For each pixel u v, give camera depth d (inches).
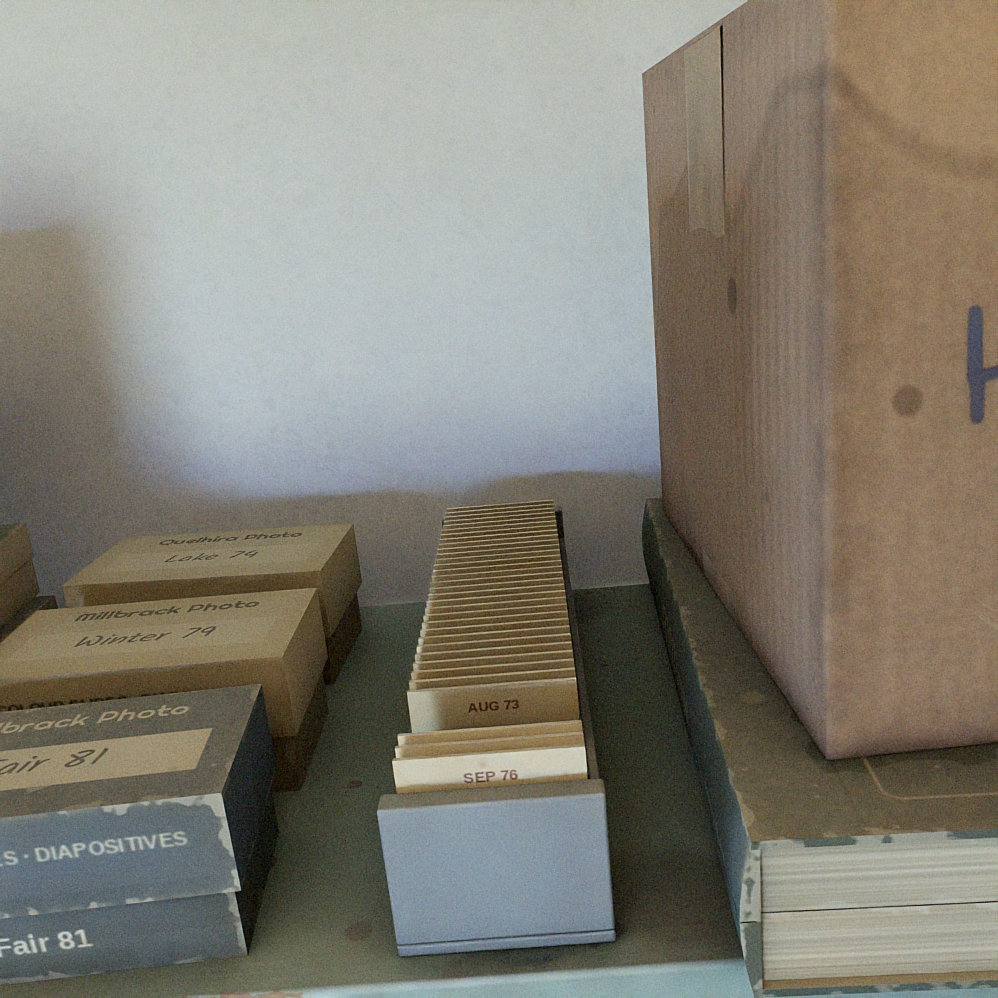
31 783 10.76
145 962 10.90
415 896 10.48
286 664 13.47
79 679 13.40
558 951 10.61
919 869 9.40
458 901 10.49
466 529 17.60
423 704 11.93
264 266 19.70
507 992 10.36
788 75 9.31
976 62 8.43
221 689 12.51
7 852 10.29
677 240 14.73
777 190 9.93
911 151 8.61
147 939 10.81
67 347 20.18
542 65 18.60
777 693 11.82
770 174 10.09
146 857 10.41
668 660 16.81
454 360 20.23
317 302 19.90
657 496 21.07
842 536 9.62
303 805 13.65
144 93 18.76
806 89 8.89
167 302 19.91
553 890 10.45
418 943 10.69
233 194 19.30
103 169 19.17
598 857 10.33
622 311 19.93
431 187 19.25
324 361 20.25
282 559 17.04
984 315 9.04
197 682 13.41
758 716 11.36
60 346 20.18
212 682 13.41
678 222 14.54
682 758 13.93
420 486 21.02
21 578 18.11
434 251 19.60
